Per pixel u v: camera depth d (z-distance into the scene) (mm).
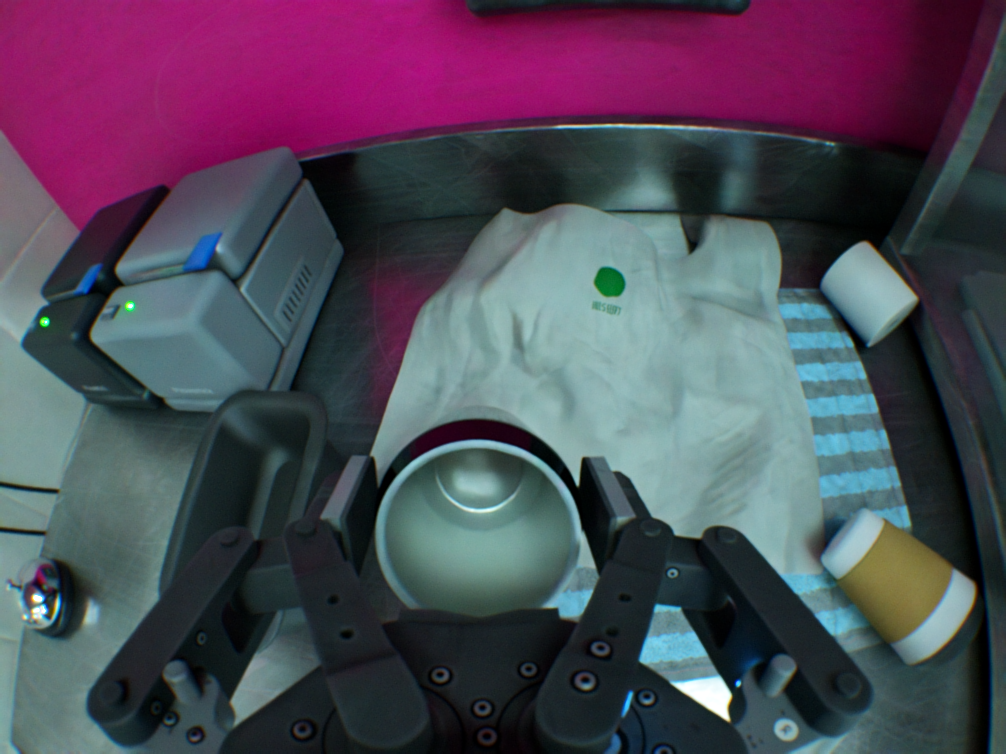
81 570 306
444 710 59
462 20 304
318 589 75
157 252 288
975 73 167
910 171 320
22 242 408
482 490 229
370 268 445
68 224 487
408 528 179
